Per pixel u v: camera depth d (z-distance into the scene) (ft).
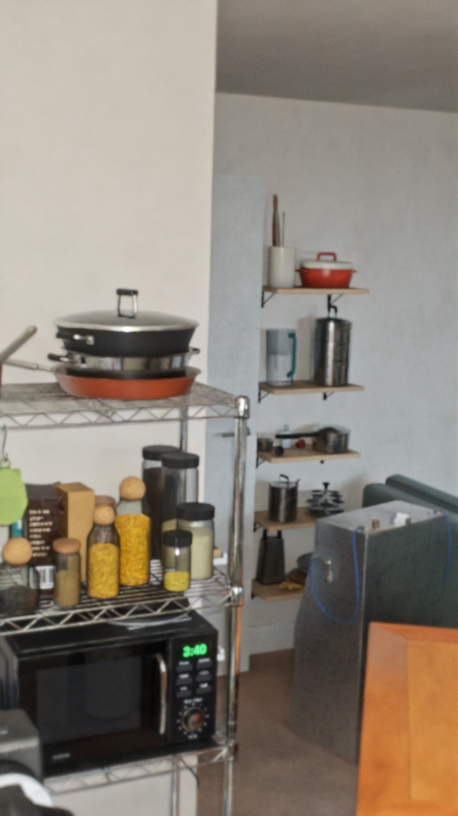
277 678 14.485
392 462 15.802
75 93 7.682
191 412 8.473
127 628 7.510
